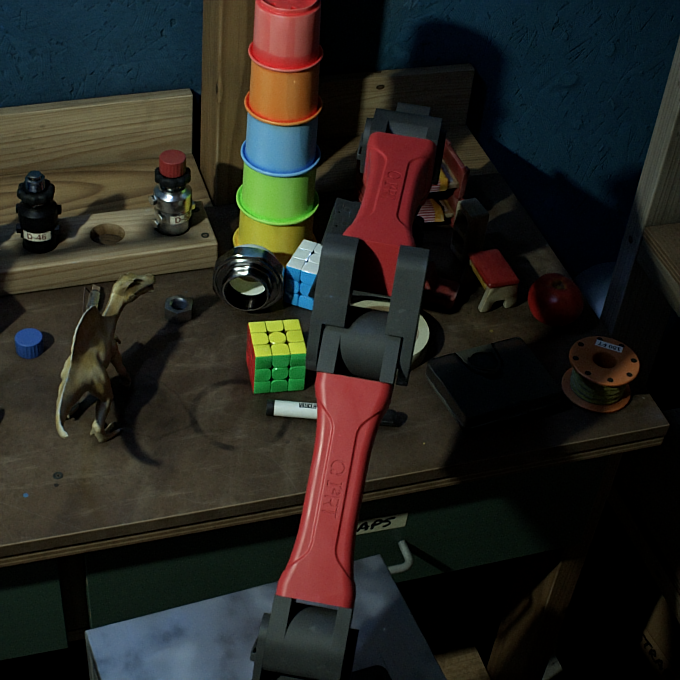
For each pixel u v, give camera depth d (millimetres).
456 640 1944
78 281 1469
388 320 1083
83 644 1883
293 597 1062
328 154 1717
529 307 1479
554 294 1449
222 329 1441
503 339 1467
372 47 1693
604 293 1931
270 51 1334
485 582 2303
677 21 1815
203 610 1234
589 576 2154
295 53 1333
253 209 1481
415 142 1214
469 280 1528
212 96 1534
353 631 1076
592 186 1991
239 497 1260
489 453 1332
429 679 1196
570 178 1965
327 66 1693
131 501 1245
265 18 1312
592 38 1792
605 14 1769
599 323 1502
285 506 1279
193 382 1374
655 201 1597
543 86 1825
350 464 1079
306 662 1054
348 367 1103
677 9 1800
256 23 1330
